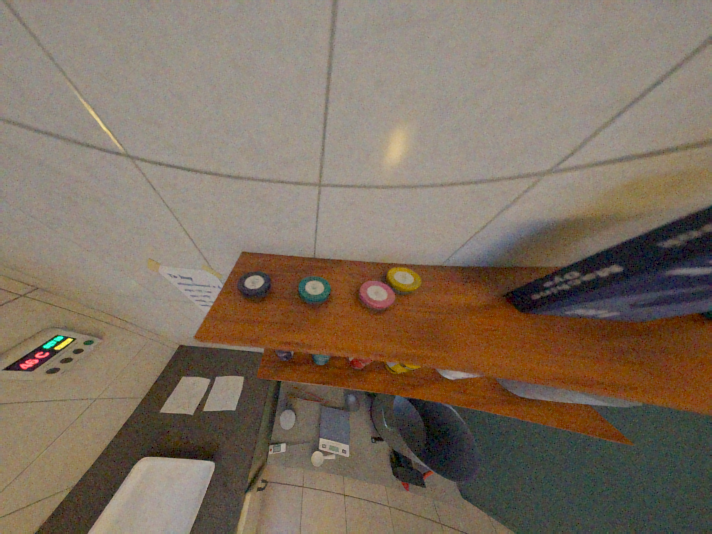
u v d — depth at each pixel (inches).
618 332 8.59
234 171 8.15
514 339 8.23
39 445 22.60
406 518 47.94
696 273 6.88
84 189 10.23
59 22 6.50
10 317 19.46
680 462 19.27
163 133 7.62
